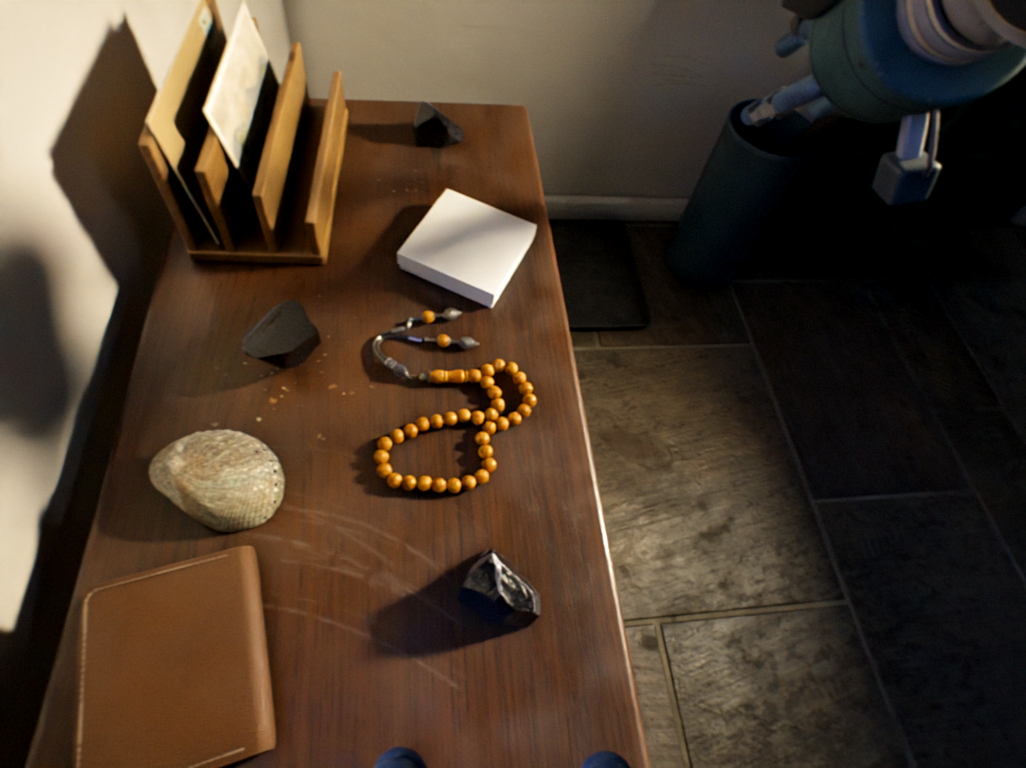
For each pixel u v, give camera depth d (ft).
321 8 3.842
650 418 4.562
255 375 1.447
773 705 3.591
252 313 1.540
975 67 1.015
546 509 1.351
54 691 1.067
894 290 5.598
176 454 1.236
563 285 5.143
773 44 4.369
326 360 1.491
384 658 1.154
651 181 5.379
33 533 1.227
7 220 1.175
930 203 5.997
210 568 1.151
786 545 4.141
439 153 1.947
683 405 4.657
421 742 1.088
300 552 1.241
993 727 3.668
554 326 1.626
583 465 1.418
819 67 1.162
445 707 1.122
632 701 1.163
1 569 1.134
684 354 4.921
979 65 1.015
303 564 1.229
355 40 4.039
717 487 4.318
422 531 1.293
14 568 1.169
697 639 3.745
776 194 4.402
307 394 1.435
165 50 1.953
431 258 1.621
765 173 4.227
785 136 4.562
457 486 1.326
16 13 1.224
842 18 1.054
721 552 4.063
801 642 3.805
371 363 1.501
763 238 5.770
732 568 4.012
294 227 1.658
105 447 1.516
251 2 3.036
